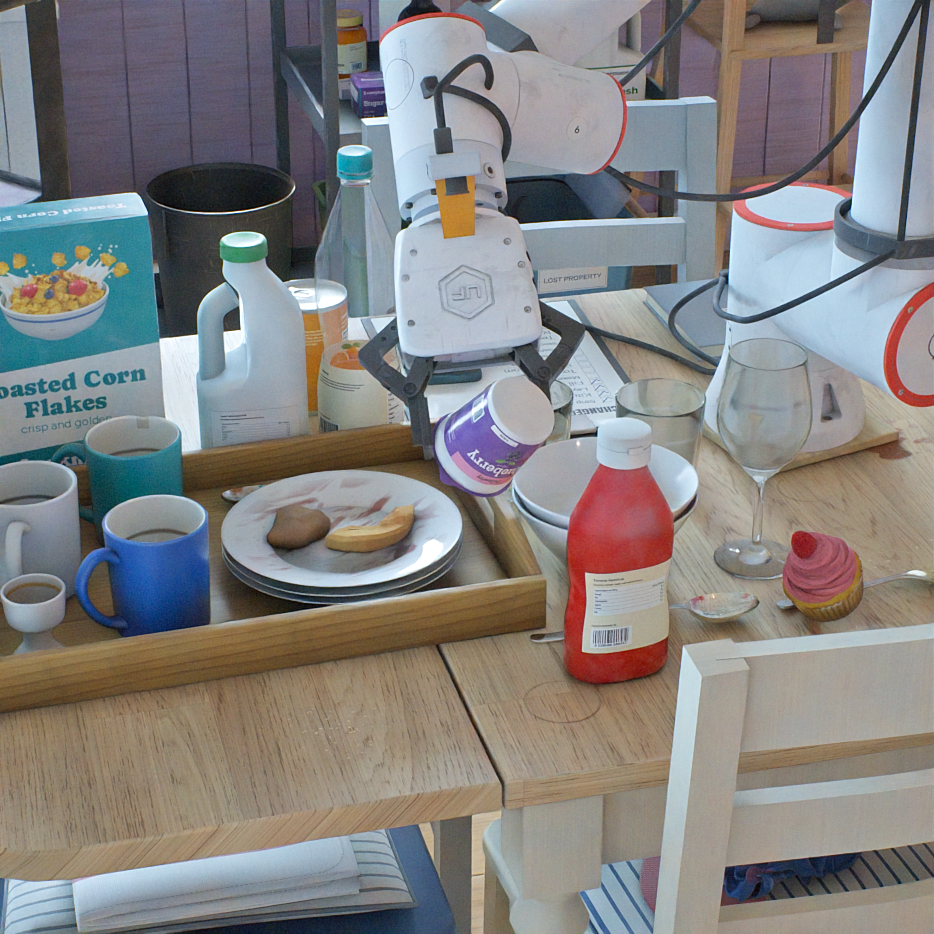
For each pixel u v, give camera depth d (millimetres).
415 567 1845
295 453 2052
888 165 1889
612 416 2183
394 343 1651
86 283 1958
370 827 1644
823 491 2054
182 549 1769
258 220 3643
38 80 2864
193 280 3681
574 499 1963
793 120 4504
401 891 1977
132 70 4129
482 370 2276
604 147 1756
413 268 1638
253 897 1942
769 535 1982
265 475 2054
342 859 1973
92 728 1722
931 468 2094
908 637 1547
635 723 1722
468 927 2450
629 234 2604
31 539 1829
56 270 1946
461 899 2432
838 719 1562
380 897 1970
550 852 1743
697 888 1616
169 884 1943
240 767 1675
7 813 1628
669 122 2566
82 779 1664
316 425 2176
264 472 2052
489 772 1666
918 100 1833
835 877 1972
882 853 2001
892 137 1877
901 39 1823
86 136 4163
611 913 1940
